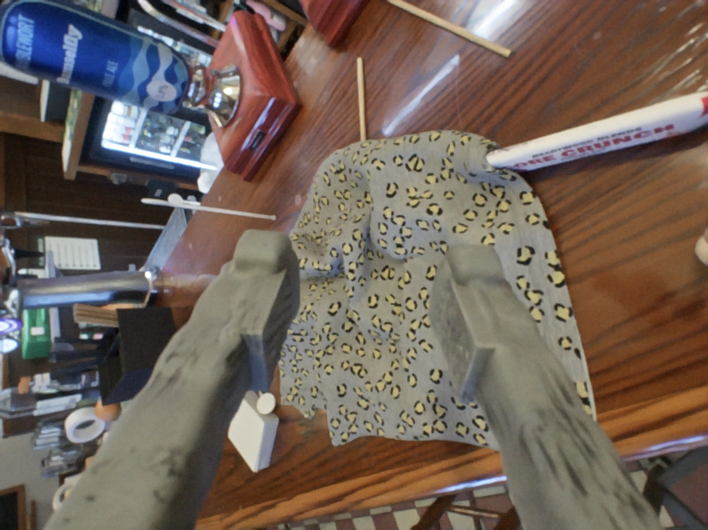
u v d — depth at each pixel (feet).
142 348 2.516
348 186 1.391
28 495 9.719
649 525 0.188
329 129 1.547
